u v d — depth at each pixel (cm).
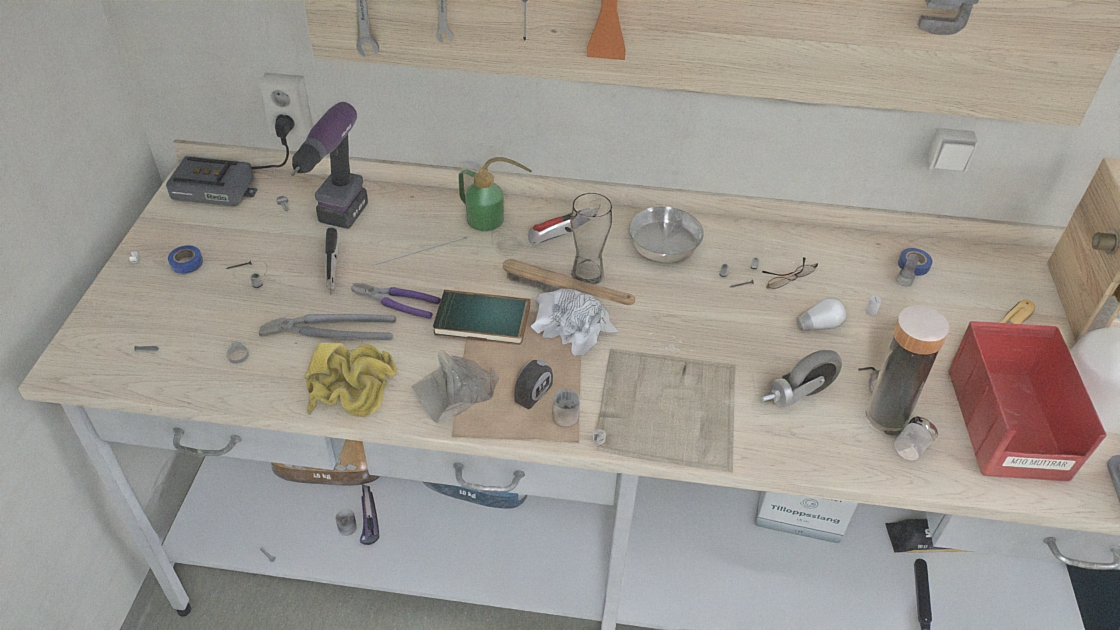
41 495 181.0
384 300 174.7
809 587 210.6
